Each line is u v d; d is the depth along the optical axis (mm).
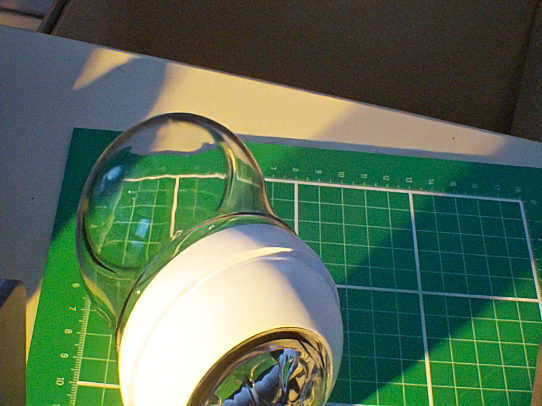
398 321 410
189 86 499
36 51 509
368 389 387
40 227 432
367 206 451
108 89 493
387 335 405
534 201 461
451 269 430
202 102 492
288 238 330
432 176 467
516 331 411
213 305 311
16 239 427
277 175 460
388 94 1030
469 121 1027
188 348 310
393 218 447
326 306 328
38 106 482
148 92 494
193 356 310
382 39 1000
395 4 977
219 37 1037
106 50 513
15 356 131
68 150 464
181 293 314
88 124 476
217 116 486
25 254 422
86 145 464
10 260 419
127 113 483
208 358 310
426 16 976
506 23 962
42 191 446
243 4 1011
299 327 320
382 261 431
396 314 412
